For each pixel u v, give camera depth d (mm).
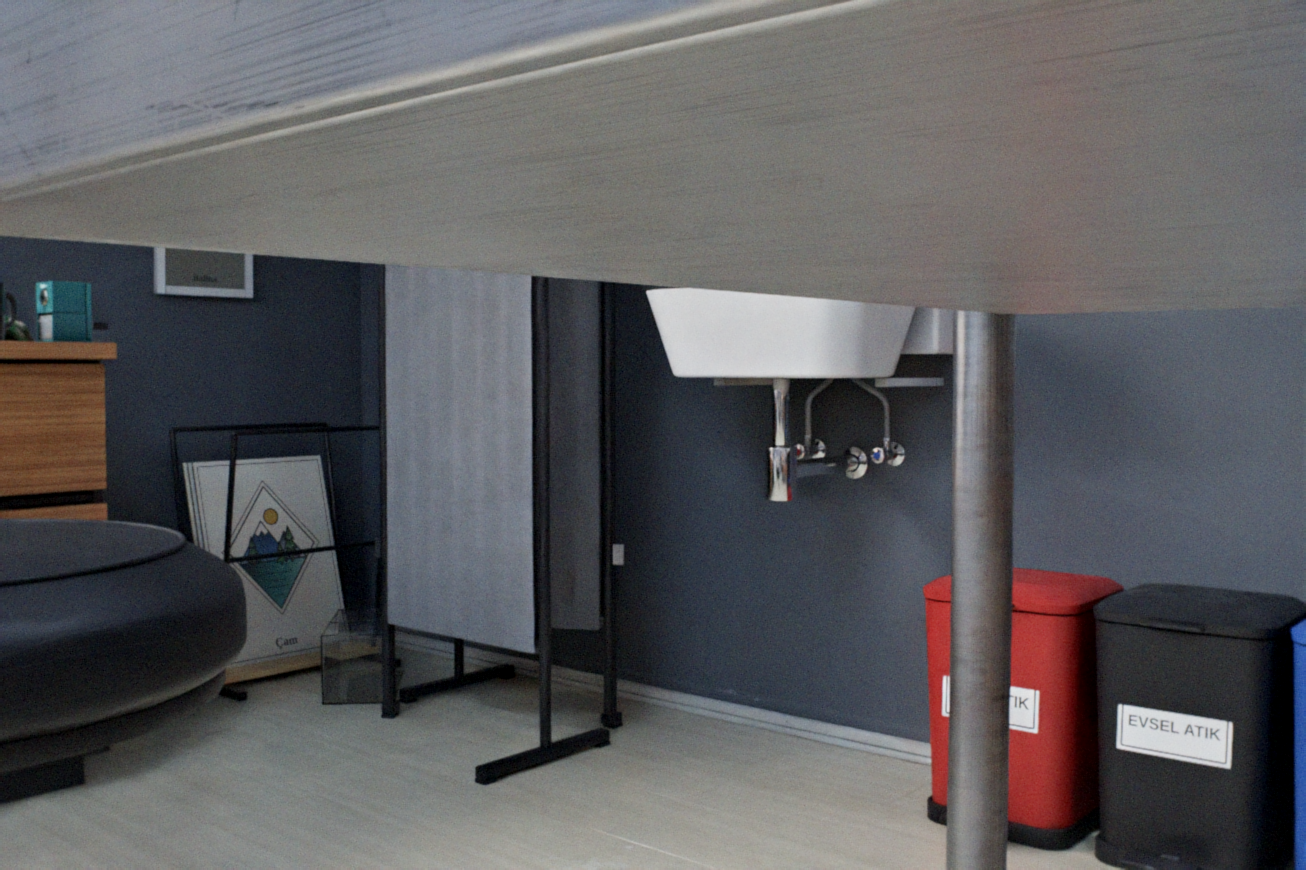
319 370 3236
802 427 2430
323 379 3246
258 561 2962
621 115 98
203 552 696
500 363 2309
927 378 2182
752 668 2528
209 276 2977
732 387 2537
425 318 2444
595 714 2606
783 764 2268
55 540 656
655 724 2531
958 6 69
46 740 544
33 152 128
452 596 2417
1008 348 443
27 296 2663
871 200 147
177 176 127
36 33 127
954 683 453
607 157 118
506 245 199
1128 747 1751
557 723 2538
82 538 664
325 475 3259
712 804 2057
